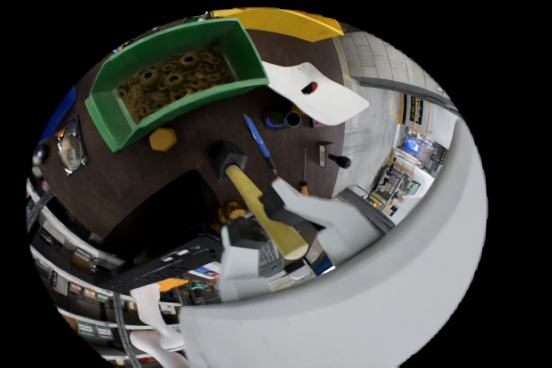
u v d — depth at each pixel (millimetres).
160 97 70
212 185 212
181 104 63
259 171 230
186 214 98
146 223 113
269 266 723
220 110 128
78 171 63
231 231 64
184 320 51
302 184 272
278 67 88
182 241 91
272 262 686
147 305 284
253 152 197
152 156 133
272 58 74
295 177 276
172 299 1226
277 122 143
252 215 283
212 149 168
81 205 92
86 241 549
